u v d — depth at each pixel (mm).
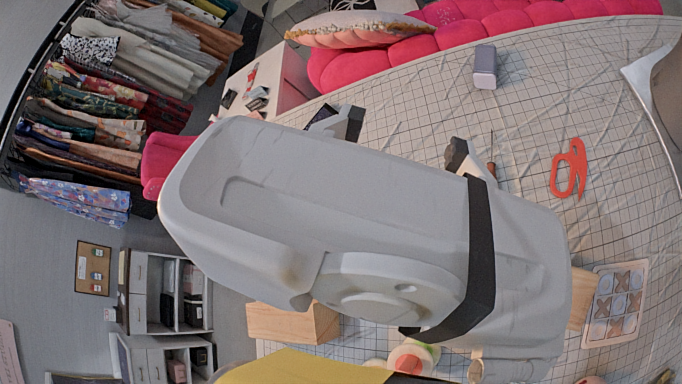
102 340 1424
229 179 99
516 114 399
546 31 370
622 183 234
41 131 1075
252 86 1361
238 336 1927
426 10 1253
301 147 112
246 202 95
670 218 132
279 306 101
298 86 1365
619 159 244
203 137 108
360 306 86
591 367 176
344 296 86
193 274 2202
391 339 430
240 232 73
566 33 335
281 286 74
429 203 99
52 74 1137
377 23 756
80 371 1088
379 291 76
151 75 2154
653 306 118
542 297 72
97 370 1242
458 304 70
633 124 222
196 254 81
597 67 284
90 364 1212
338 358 476
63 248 1376
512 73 416
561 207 313
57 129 1241
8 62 836
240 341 1898
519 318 67
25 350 678
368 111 612
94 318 1442
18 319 750
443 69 518
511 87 414
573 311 202
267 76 1297
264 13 3452
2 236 831
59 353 989
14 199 1003
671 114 121
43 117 1072
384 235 91
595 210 267
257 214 92
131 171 1718
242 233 73
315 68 1217
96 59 1517
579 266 265
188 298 2171
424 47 896
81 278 1448
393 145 548
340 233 90
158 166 1554
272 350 580
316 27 961
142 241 2089
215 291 2259
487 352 71
